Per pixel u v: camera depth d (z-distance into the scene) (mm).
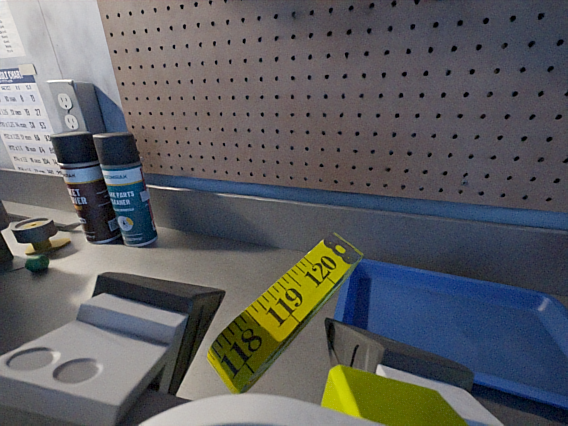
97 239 514
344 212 430
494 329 315
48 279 414
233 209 500
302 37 349
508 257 376
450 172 357
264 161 465
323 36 341
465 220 382
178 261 460
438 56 312
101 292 65
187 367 81
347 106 365
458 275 410
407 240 414
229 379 95
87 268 441
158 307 65
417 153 360
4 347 298
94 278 416
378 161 381
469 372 66
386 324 323
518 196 342
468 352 286
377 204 431
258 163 445
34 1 486
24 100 596
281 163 431
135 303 64
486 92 311
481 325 321
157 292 66
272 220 482
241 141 438
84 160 459
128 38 430
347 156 392
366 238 435
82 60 504
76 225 543
